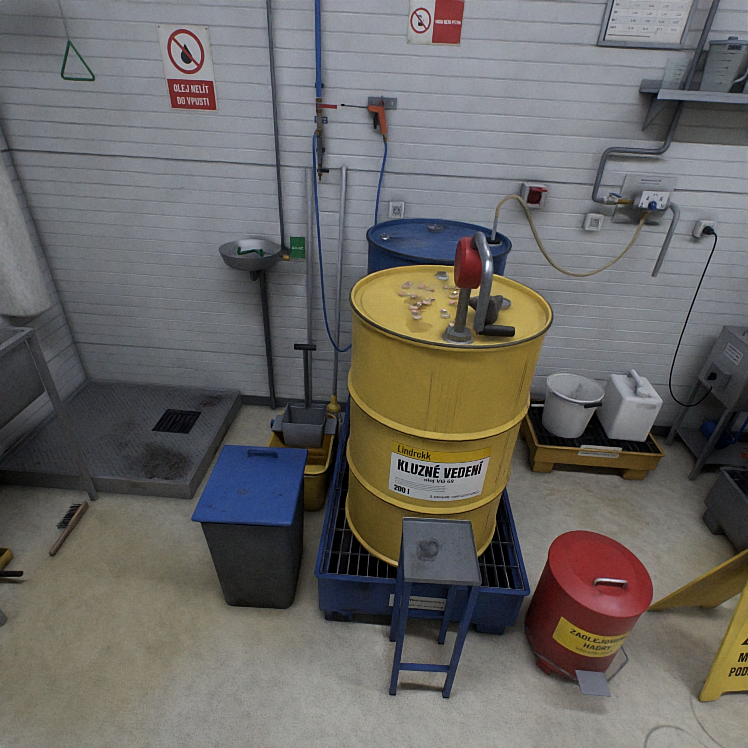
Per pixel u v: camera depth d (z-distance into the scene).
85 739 1.414
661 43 1.799
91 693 1.517
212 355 2.698
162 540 2.019
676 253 2.225
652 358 2.528
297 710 1.503
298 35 1.866
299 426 2.188
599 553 1.518
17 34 1.927
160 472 2.252
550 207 2.151
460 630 1.337
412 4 1.790
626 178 2.059
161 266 2.427
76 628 1.689
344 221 2.244
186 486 2.171
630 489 2.406
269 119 2.034
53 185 2.242
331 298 2.464
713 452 2.488
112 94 2.020
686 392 2.628
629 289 2.333
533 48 1.840
